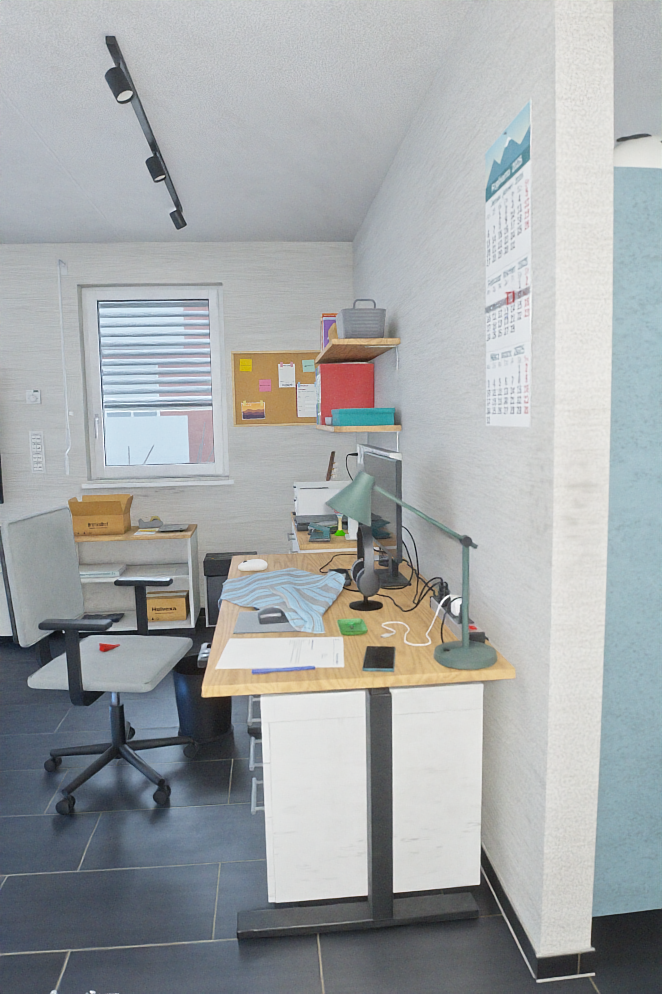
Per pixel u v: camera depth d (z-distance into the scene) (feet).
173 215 10.988
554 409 4.453
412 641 5.592
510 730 5.461
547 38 4.299
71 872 6.231
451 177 6.629
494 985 4.867
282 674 4.929
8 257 13.337
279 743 5.516
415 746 5.633
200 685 8.669
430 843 5.747
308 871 5.668
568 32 4.186
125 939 5.391
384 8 5.837
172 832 6.857
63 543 8.175
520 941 5.217
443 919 5.497
